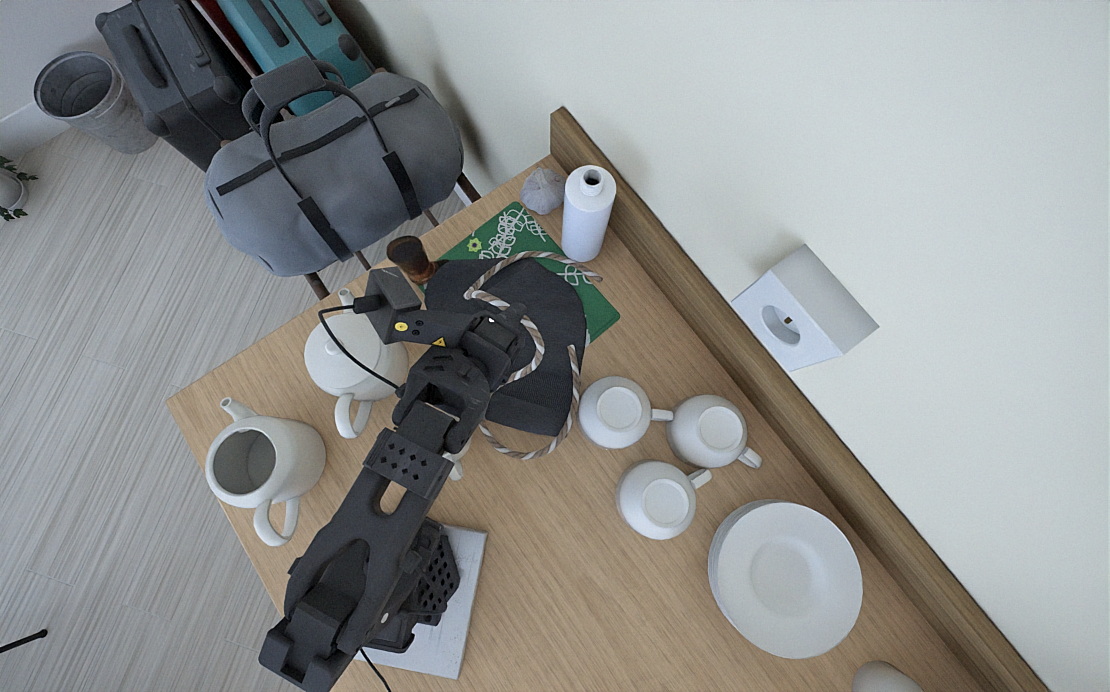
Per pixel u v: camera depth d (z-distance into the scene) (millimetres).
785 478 572
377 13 1129
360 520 320
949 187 260
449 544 536
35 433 1473
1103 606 340
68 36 1505
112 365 1519
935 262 293
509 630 538
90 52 1504
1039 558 365
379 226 968
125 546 1403
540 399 585
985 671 492
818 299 368
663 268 574
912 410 387
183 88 1119
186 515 1421
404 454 325
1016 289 261
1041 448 307
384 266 631
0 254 1600
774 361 521
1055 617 389
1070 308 244
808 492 568
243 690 1322
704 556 553
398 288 358
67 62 1514
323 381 508
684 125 418
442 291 618
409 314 355
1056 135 208
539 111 666
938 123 245
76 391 1501
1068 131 204
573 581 548
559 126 586
